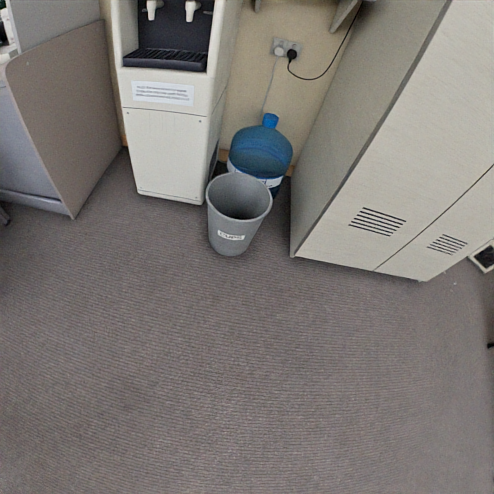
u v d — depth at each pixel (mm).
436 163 480
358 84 559
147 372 675
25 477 358
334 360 798
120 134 1143
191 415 629
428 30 257
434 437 640
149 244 917
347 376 770
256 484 528
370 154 512
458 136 400
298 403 699
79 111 726
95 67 705
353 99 589
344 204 671
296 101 917
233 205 951
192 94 606
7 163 669
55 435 480
